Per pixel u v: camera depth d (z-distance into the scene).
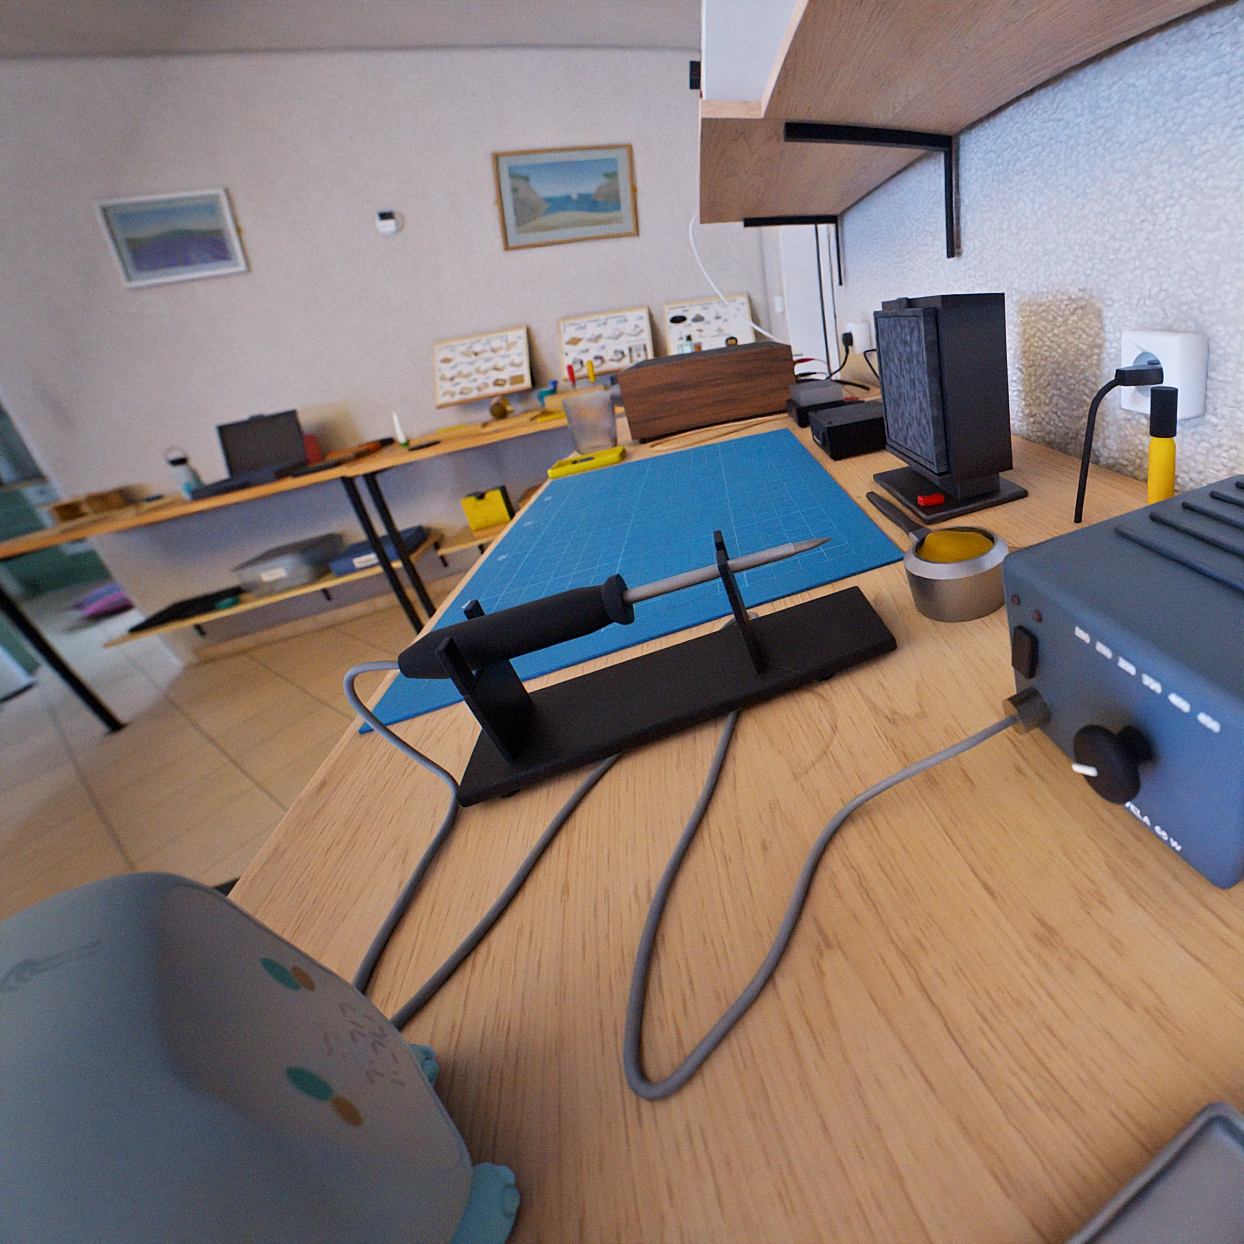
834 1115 0.079
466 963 0.081
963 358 0.391
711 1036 0.087
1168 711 0.136
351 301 1.095
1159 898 0.146
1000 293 0.394
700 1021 0.092
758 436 0.698
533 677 0.204
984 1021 0.107
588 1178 0.052
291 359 0.973
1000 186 0.592
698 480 0.512
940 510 0.424
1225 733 0.121
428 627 0.225
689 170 1.944
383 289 1.176
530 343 1.689
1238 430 0.430
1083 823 0.173
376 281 1.147
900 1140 0.077
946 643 0.272
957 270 0.723
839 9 0.285
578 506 0.437
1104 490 0.492
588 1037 0.078
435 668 0.126
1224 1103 0.082
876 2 0.285
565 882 0.116
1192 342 0.413
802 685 0.232
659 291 2.045
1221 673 0.130
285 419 0.926
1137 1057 0.100
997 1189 0.070
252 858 0.441
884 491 0.487
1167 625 0.150
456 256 1.355
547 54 1.318
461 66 1.107
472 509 1.491
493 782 0.132
